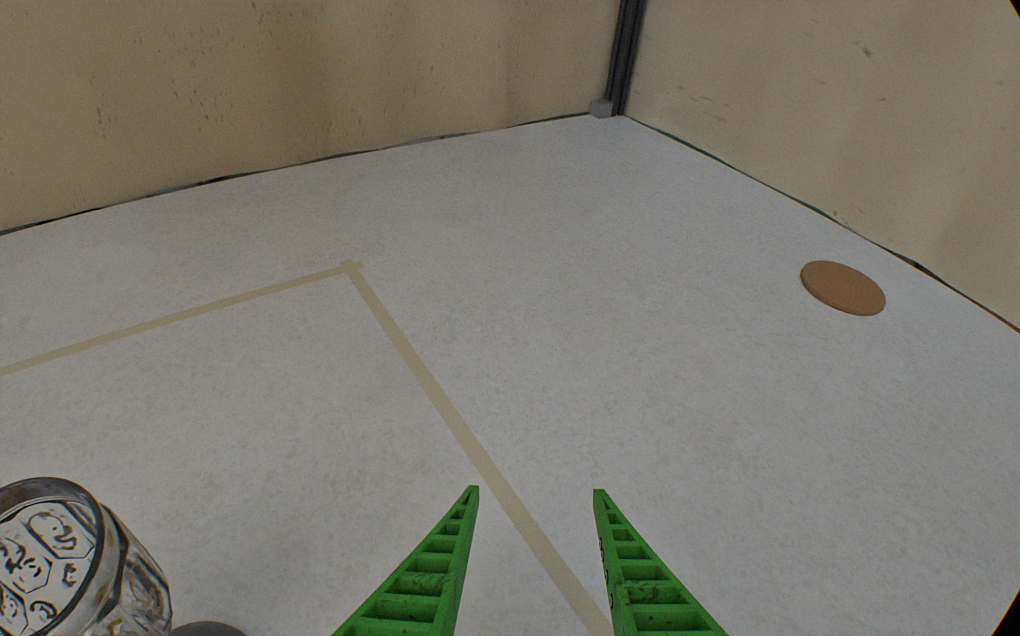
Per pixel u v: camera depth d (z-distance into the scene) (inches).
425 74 29.19
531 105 34.08
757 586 11.47
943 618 10.55
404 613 4.91
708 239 23.84
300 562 11.47
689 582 11.55
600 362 17.13
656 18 32.14
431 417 14.98
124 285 18.93
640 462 14.15
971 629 10.16
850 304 20.07
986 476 13.85
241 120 25.06
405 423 14.77
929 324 19.73
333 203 24.59
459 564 5.57
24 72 18.62
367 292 19.36
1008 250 19.47
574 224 24.23
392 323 18.07
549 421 15.10
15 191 21.02
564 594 11.26
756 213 26.25
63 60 19.26
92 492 12.26
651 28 32.78
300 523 12.22
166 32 21.18
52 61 19.03
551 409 15.45
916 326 19.57
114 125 21.95
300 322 17.88
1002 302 20.28
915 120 21.32
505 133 32.88
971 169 20.19
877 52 22.03
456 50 29.14
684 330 18.64
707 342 18.19
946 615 10.60
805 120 26.07
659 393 16.18
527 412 15.32
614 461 14.13
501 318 18.62
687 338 18.30
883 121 22.73
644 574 5.47
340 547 11.83
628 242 23.22
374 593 4.99
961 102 19.40
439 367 16.56
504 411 15.30
